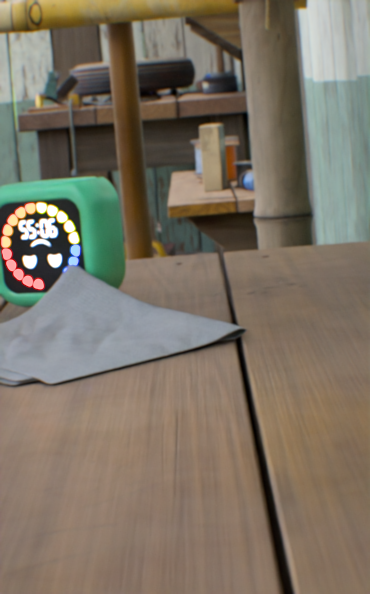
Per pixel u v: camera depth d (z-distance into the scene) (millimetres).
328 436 565
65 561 439
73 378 713
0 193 900
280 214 1552
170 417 620
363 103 1486
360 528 447
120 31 1622
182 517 475
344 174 1745
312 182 2237
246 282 1003
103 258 889
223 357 743
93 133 3591
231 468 531
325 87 1881
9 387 711
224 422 603
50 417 638
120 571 426
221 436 580
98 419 627
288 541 441
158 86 3753
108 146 3596
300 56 2236
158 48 5403
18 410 657
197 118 3585
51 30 5411
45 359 751
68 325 849
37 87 5426
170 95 4147
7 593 413
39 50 5403
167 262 1149
